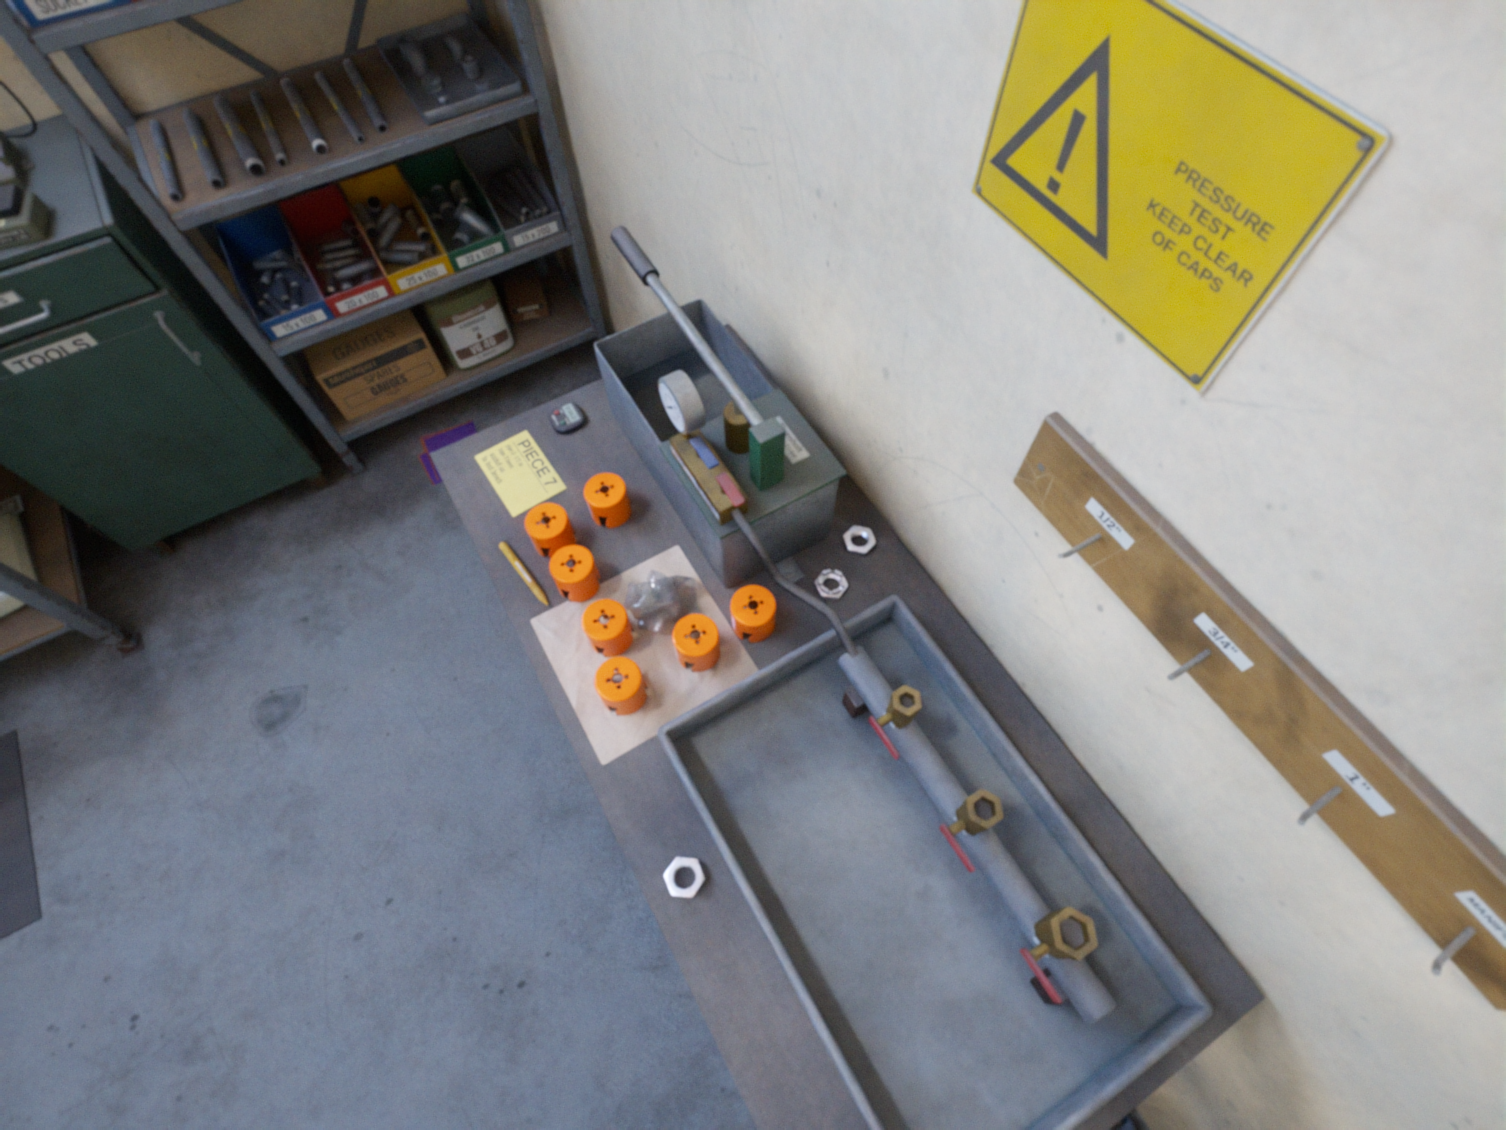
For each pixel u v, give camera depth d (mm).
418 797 1838
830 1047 853
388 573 2130
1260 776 776
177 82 1717
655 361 1332
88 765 1880
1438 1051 735
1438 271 448
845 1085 893
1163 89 537
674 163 1374
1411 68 417
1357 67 437
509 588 1208
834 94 874
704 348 1059
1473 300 440
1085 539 816
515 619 1183
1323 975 833
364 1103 1548
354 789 1848
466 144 2063
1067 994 862
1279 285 529
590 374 2472
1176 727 859
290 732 1916
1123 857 1011
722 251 1367
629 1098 1549
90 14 1278
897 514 1236
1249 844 841
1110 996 852
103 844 1791
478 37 1847
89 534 2197
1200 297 585
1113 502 752
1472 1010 676
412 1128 1528
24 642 1826
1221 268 560
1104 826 1030
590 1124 1529
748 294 1354
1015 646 1096
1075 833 959
